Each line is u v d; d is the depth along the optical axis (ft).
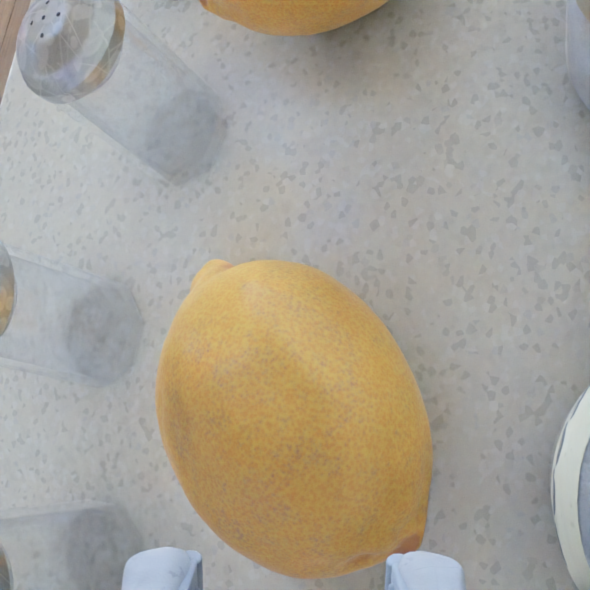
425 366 0.744
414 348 0.752
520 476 0.686
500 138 0.757
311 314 0.594
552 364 0.694
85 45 0.636
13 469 0.927
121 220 0.930
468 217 0.756
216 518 0.593
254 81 0.892
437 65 0.801
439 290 0.753
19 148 1.033
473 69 0.784
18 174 1.023
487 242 0.743
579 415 0.412
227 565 0.786
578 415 0.414
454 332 0.739
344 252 0.803
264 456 0.547
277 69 0.882
